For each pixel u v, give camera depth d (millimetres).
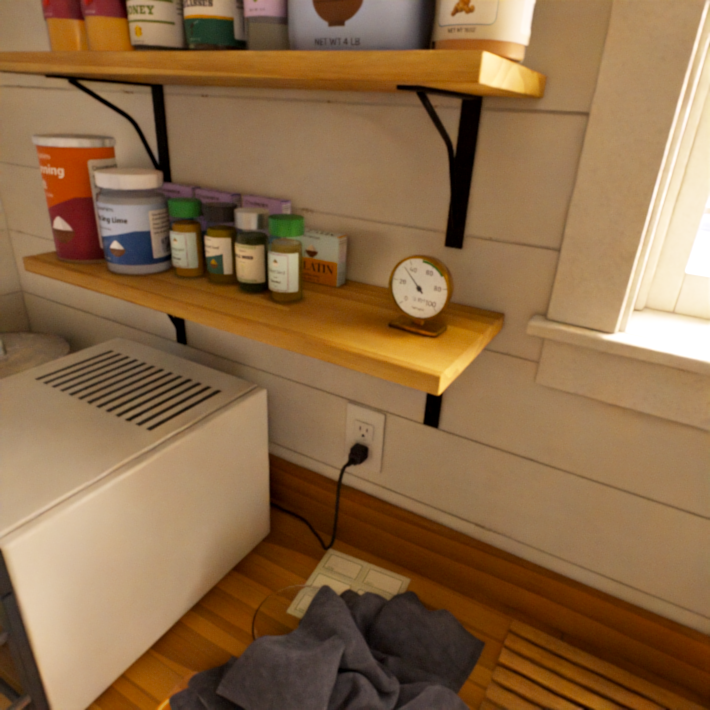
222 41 591
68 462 609
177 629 755
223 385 796
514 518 778
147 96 854
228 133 799
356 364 548
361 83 487
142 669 699
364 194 721
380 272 750
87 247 770
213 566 794
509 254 650
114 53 568
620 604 725
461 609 811
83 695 628
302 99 723
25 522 525
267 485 870
